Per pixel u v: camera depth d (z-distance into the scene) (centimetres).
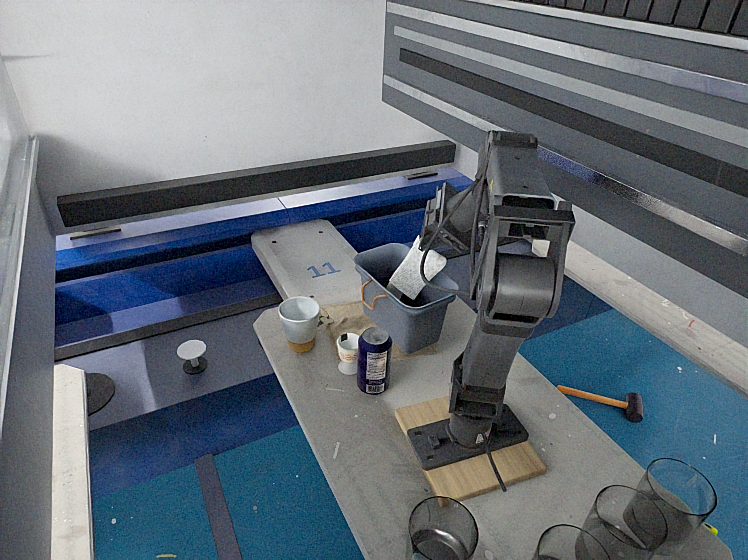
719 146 64.0
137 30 105.0
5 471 40.9
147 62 108.9
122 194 116.5
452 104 109.4
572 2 80.9
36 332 78.0
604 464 78.7
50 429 71.7
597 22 76.2
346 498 72.3
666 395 208.0
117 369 103.5
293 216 144.6
